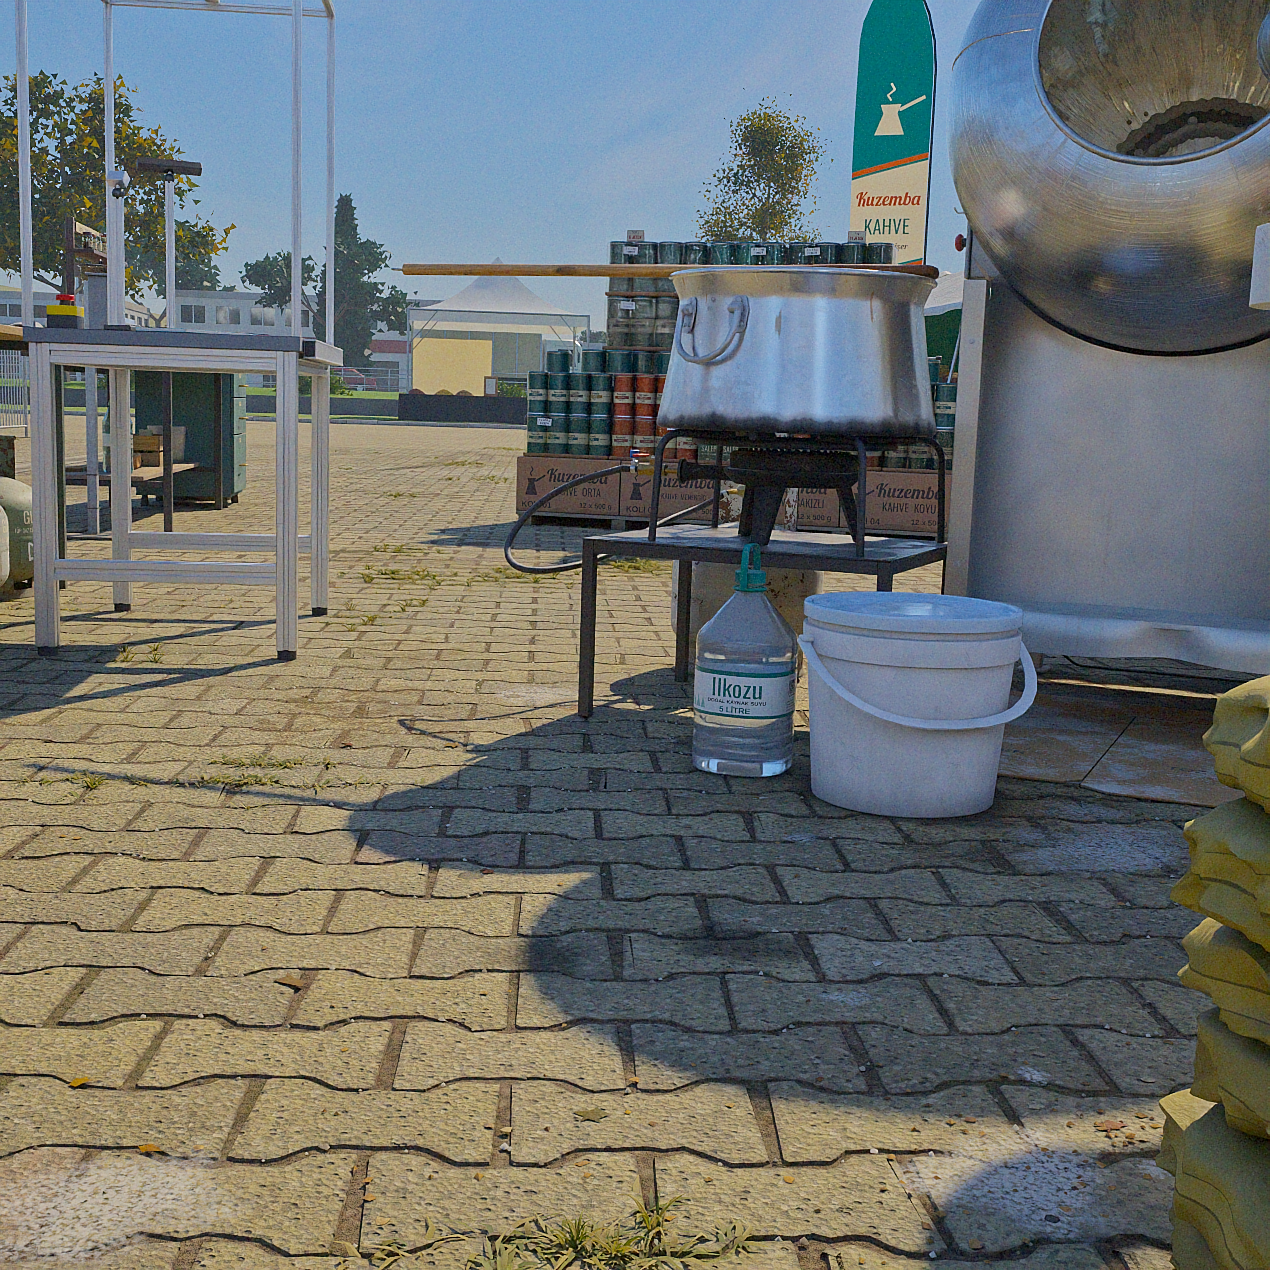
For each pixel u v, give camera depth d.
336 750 2.770
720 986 1.699
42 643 3.626
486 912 1.920
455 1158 1.292
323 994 1.635
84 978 1.670
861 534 2.871
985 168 2.920
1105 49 3.366
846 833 2.329
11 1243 1.141
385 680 3.464
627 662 3.822
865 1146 1.338
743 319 2.895
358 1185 1.249
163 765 2.620
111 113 4.240
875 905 2.005
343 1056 1.483
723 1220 1.206
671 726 3.068
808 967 1.764
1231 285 2.769
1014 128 2.859
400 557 6.174
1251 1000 1.056
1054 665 3.991
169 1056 1.472
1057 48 3.346
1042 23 2.844
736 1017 1.612
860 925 1.913
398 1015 1.590
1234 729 1.102
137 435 7.948
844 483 3.066
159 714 3.024
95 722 2.935
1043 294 2.990
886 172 8.880
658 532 3.284
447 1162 1.292
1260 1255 0.991
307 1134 1.324
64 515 4.821
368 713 3.102
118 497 4.366
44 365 3.535
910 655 2.364
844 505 3.144
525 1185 1.250
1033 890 2.080
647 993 1.668
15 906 1.881
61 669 3.472
